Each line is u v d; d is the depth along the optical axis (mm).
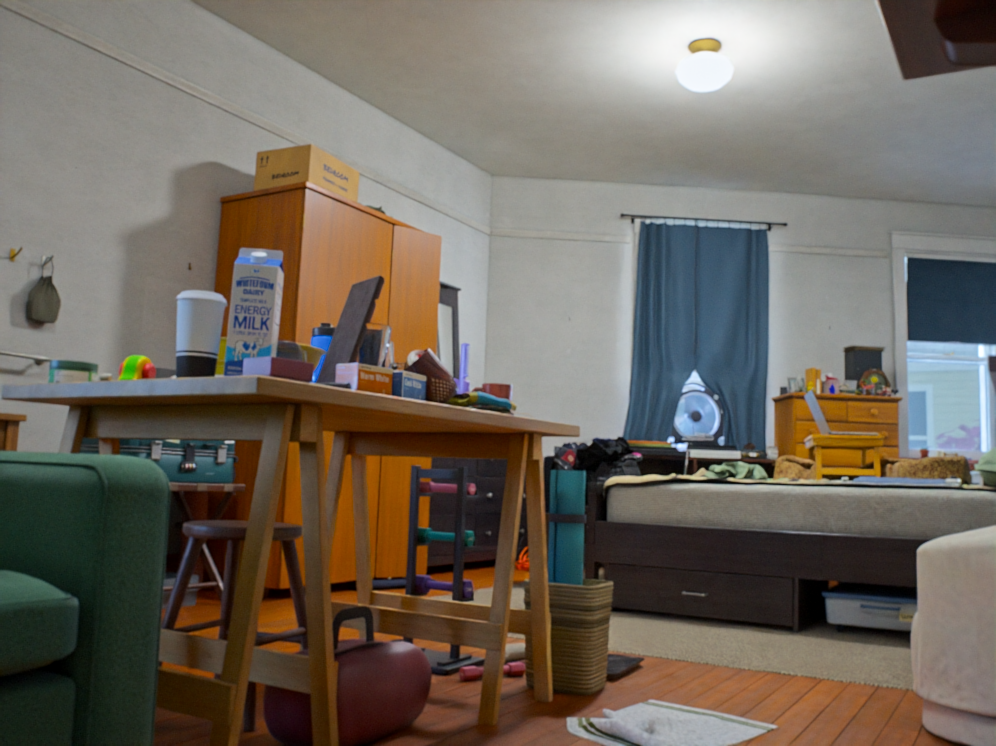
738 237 6918
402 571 4702
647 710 2307
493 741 2001
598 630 2505
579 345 6806
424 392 1943
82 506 1248
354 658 1929
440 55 4967
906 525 3499
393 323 4788
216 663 1812
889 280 7026
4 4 3596
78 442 1881
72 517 1254
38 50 3736
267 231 4351
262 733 1986
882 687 2664
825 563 3592
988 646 2001
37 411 3691
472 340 6611
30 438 3660
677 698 2466
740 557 3769
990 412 7053
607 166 6635
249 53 4787
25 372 3651
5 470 1359
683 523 3964
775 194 7056
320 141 5256
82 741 1202
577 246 6902
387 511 4675
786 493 3756
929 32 1019
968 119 5503
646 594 3960
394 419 1977
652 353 6718
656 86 5255
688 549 3888
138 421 1822
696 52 4701
